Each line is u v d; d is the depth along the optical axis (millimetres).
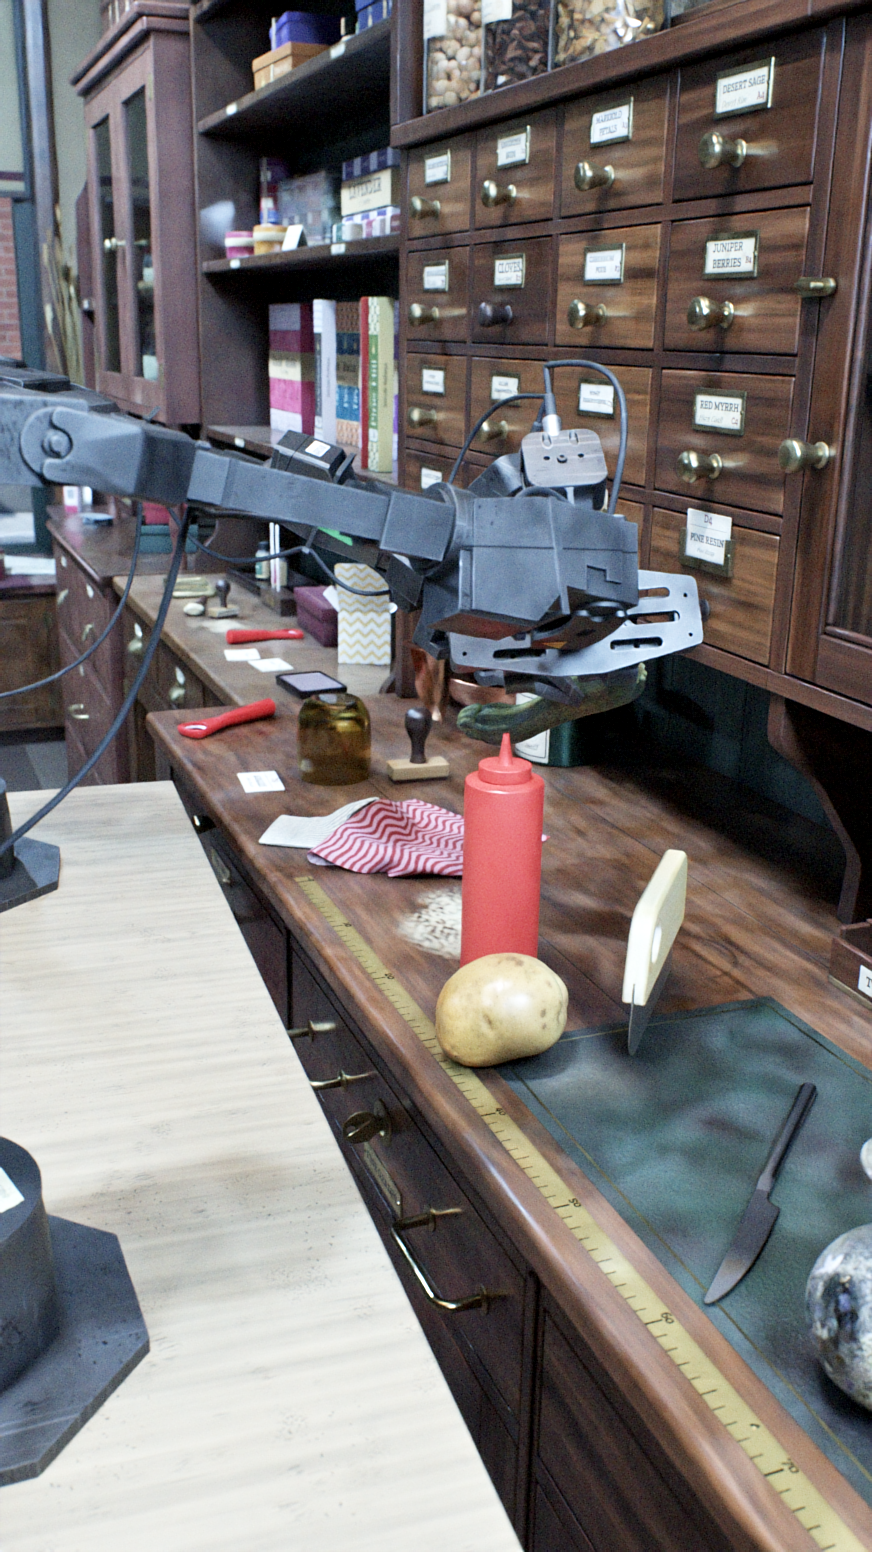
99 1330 672
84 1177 808
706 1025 972
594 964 1063
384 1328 690
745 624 1077
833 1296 607
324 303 2178
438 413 1610
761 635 1059
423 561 679
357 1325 692
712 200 1064
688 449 1128
